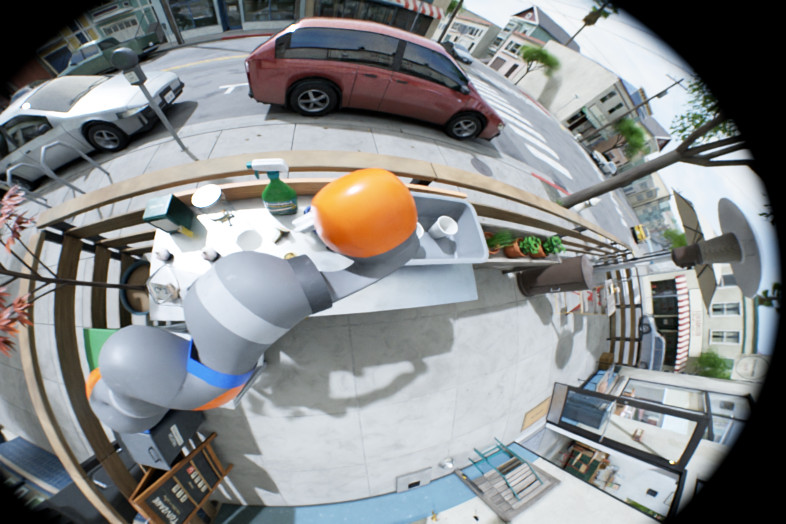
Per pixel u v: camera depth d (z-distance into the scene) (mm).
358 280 256
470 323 1663
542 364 1840
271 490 1005
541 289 1611
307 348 1374
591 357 2260
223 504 794
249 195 583
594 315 2408
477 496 871
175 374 170
